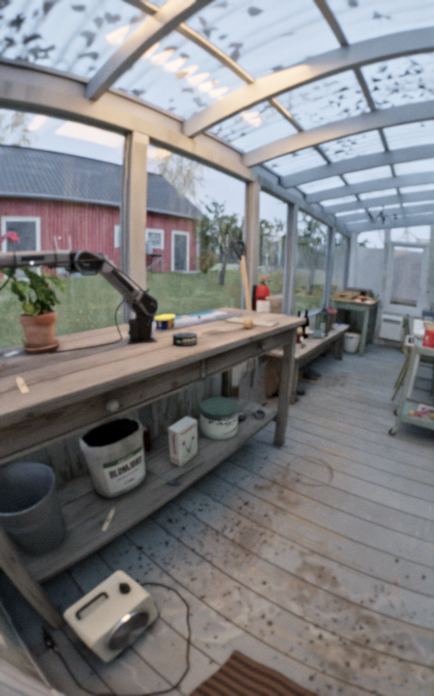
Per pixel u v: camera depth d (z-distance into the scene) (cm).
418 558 83.3
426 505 111.0
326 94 109.7
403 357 363.3
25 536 60.8
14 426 47.7
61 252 62.8
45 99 70.2
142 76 89.4
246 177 176.5
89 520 84.2
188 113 125.5
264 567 89.6
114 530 81.7
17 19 38.5
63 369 66.2
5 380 56.8
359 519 109.6
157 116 116.4
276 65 89.7
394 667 43.9
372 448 163.7
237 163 165.7
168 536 103.1
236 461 155.8
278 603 74.4
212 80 99.5
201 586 81.4
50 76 70.5
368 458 154.0
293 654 55.6
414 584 72.3
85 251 66.8
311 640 59.6
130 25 58.7
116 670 47.6
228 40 74.1
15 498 74.4
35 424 51.6
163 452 128.1
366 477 137.6
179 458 117.1
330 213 308.2
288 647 58.2
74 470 116.5
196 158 143.0
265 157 164.9
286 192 224.7
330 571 85.4
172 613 70.1
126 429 109.5
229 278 1362.6
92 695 37.7
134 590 61.9
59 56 64.0
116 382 62.7
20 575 47.9
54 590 70.2
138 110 107.2
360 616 65.2
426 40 51.0
